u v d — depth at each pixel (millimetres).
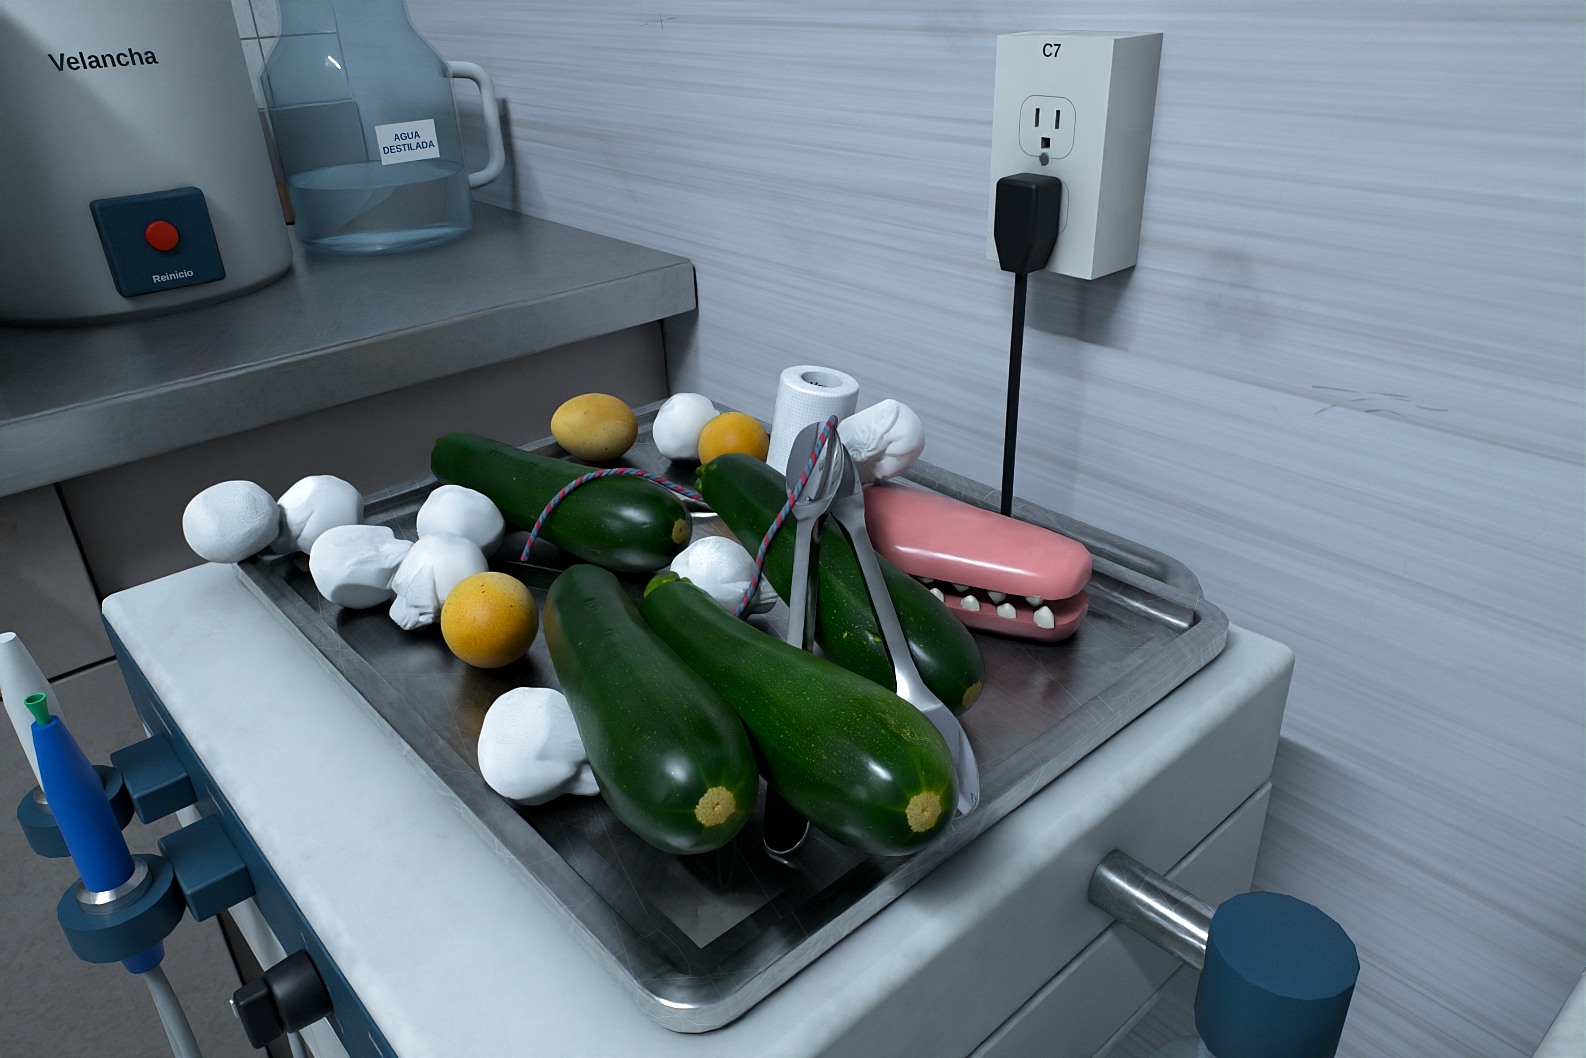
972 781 385
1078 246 581
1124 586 538
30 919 758
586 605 432
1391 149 494
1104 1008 494
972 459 748
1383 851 614
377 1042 356
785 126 777
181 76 769
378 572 541
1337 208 519
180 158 780
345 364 742
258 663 527
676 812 331
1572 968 557
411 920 383
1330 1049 384
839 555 477
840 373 624
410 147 917
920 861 383
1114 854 438
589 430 682
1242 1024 383
